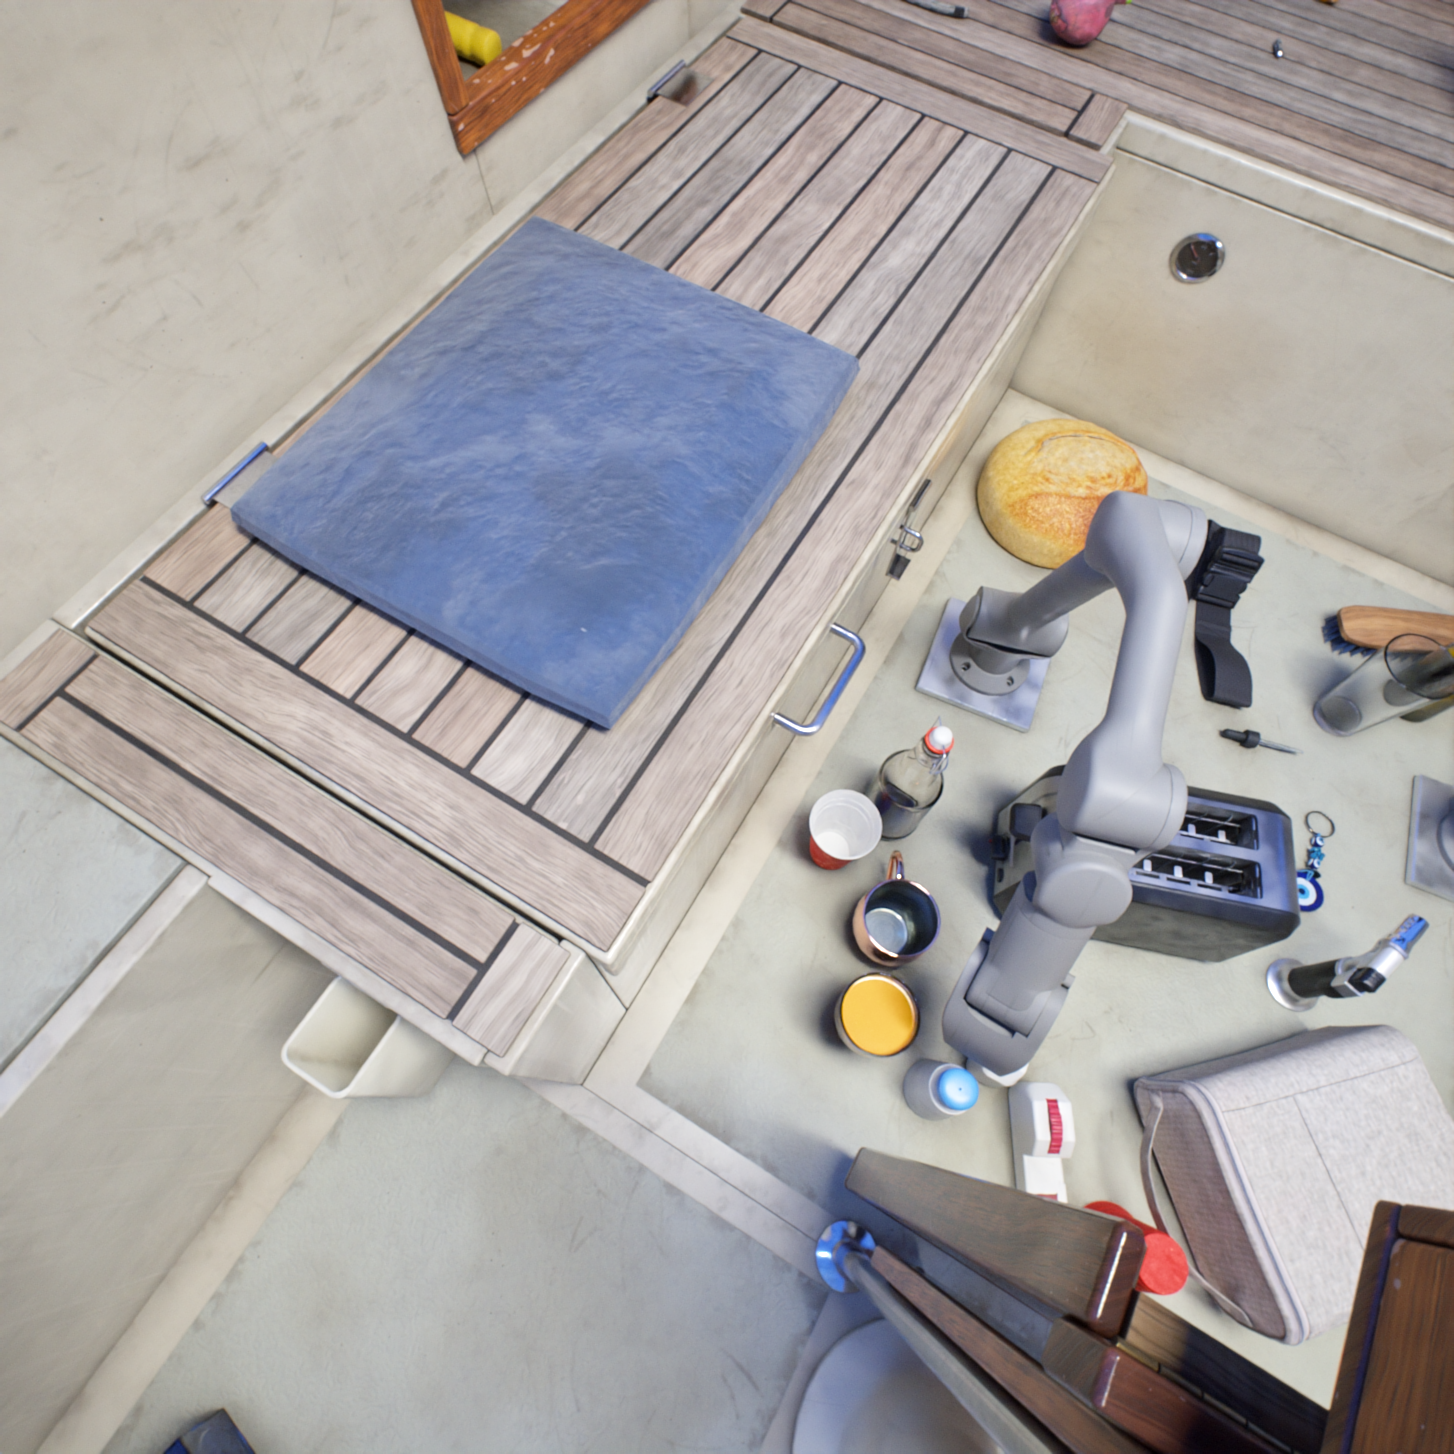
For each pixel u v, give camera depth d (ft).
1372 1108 2.653
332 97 2.184
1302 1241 2.508
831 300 2.715
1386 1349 0.731
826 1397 2.606
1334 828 3.507
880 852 3.387
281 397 2.439
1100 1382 0.938
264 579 2.187
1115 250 3.647
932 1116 2.895
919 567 3.966
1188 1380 0.997
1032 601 2.978
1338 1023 3.201
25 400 1.885
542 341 2.350
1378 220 3.095
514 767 2.010
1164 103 3.240
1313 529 4.175
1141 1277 2.519
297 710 2.042
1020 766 3.570
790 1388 2.663
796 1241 2.826
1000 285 2.777
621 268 2.533
